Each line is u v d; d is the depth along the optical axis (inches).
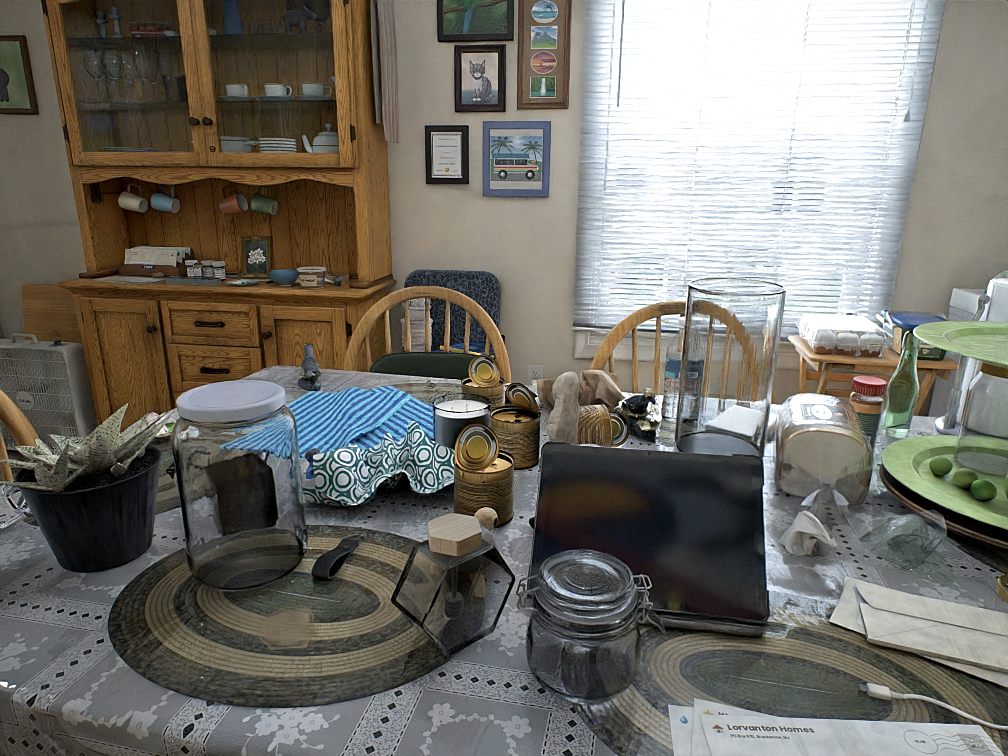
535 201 105.67
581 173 102.71
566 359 112.18
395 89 99.85
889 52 90.88
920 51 90.22
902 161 94.37
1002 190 94.65
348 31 91.12
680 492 29.11
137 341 105.48
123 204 108.23
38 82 113.59
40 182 118.82
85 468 29.14
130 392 108.40
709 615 26.87
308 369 58.18
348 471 38.06
